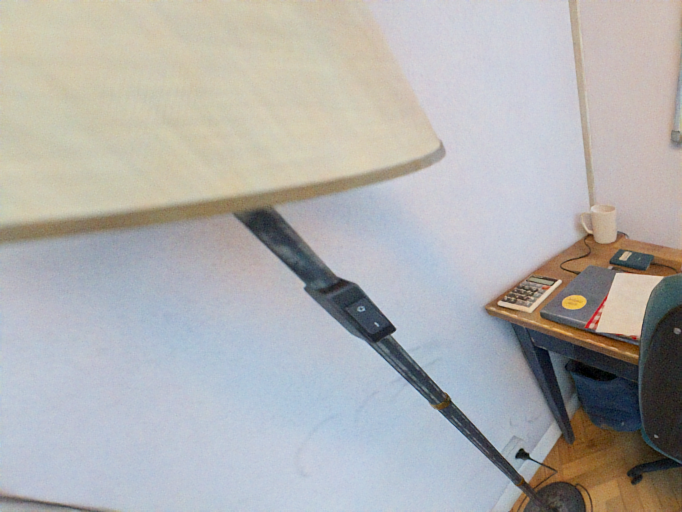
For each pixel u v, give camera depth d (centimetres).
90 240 21.5
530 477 99.3
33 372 21.0
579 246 78.7
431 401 34.9
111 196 9.1
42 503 22.7
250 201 11.1
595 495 96.5
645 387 37.0
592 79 63.9
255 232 18.6
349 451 43.0
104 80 8.4
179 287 25.6
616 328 48.6
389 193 38.1
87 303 22.1
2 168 7.9
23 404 21.0
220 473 31.3
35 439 21.8
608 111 66.9
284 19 11.0
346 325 24.5
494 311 55.9
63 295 21.2
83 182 8.7
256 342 30.9
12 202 8.2
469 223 50.3
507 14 45.6
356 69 13.5
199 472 29.9
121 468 25.6
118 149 8.9
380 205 37.6
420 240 43.5
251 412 32.1
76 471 23.7
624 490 98.0
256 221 18.2
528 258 67.2
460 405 61.0
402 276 42.6
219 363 29.0
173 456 28.0
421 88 37.9
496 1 43.5
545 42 53.9
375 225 37.7
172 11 8.9
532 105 55.4
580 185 78.0
